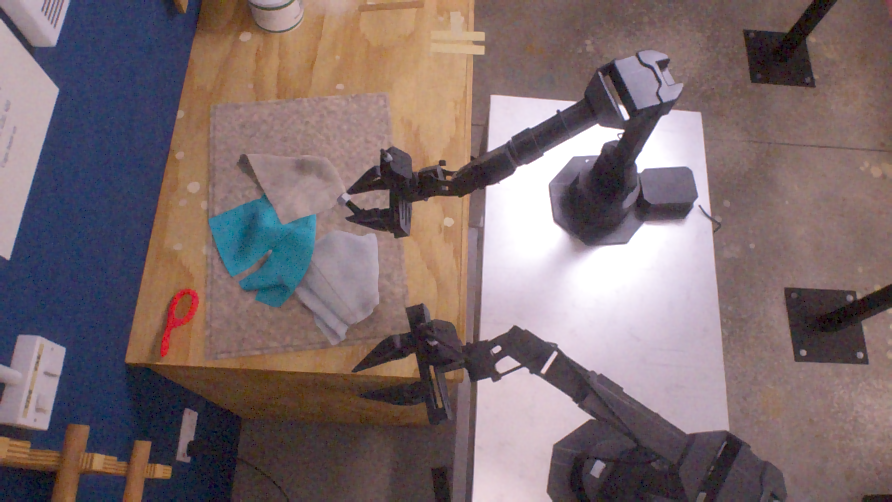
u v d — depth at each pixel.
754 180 2.409
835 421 2.104
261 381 1.378
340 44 1.460
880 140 2.496
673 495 0.927
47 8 0.832
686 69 2.574
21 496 0.888
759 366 2.160
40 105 0.887
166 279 1.251
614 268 1.339
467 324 1.957
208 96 1.399
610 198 1.294
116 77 1.105
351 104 1.400
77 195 1.001
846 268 2.299
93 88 1.031
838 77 2.594
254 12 1.412
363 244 1.258
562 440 1.205
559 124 1.022
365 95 1.409
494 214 1.371
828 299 2.248
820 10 2.318
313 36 1.465
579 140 1.442
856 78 2.596
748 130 2.485
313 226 1.268
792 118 2.514
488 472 1.188
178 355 1.201
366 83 1.426
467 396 1.882
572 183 1.360
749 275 2.274
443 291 1.265
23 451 0.605
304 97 1.407
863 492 2.028
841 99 2.556
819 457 2.062
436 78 1.438
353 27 1.478
